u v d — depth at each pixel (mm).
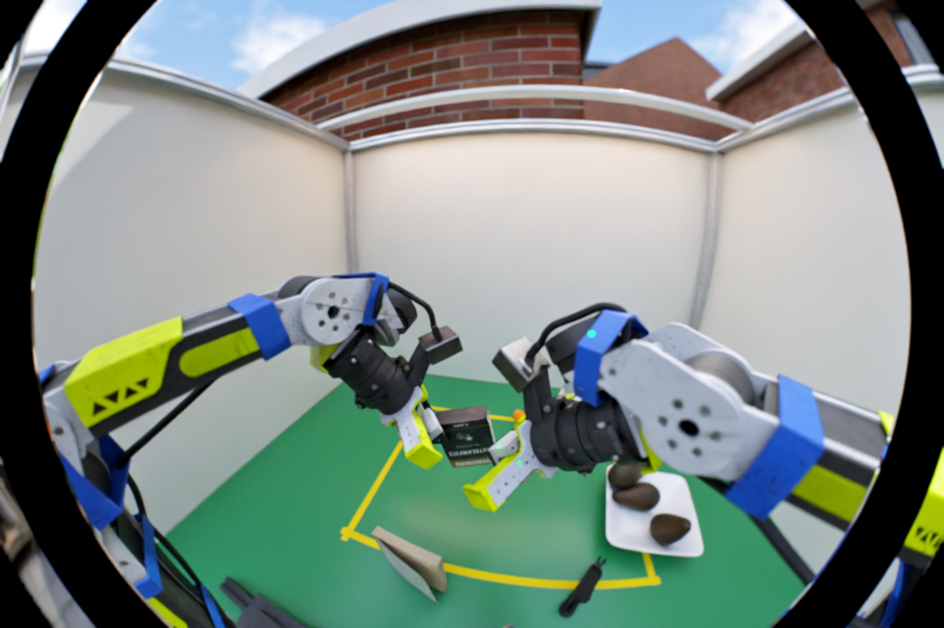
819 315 235
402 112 748
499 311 841
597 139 611
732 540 231
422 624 205
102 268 156
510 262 785
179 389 81
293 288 168
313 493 416
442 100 524
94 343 144
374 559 304
